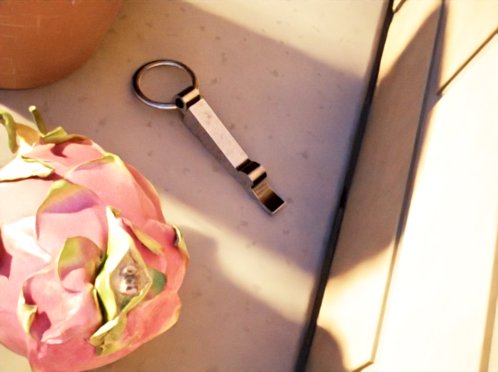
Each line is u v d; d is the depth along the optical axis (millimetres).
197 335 341
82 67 381
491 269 229
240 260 363
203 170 378
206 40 412
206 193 373
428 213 289
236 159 378
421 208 297
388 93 405
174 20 411
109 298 230
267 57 420
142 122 379
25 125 323
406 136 351
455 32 345
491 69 287
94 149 305
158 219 282
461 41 333
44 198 261
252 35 423
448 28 356
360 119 426
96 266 243
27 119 360
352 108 423
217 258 360
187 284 350
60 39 331
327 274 386
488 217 243
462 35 335
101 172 274
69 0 303
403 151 347
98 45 380
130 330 241
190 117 379
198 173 376
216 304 350
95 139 367
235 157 378
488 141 265
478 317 223
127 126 375
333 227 390
